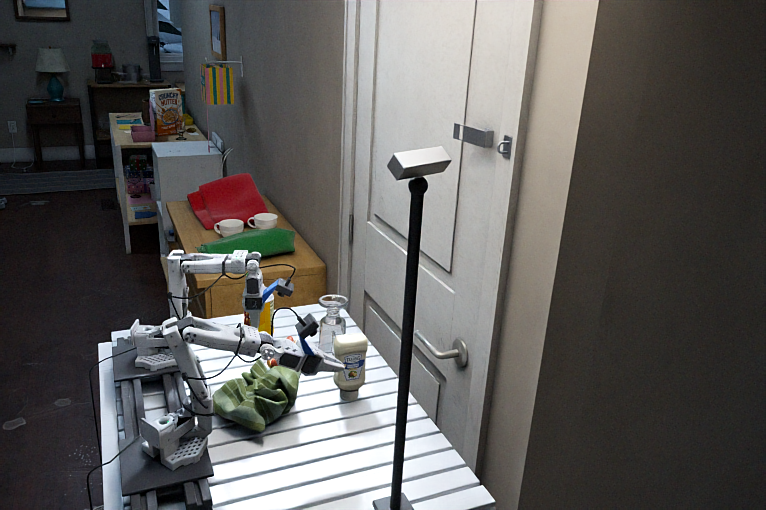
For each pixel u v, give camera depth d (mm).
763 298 1379
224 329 1118
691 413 1426
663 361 1320
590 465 1348
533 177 1142
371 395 1425
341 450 1247
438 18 1396
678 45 1043
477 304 1365
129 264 4209
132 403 1300
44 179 5897
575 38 1008
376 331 1925
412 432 1309
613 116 1042
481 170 1296
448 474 1198
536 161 1130
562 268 1117
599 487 1388
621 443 1363
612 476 1393
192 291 2493
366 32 1755
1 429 2610
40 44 6160
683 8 1020
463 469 1213
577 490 1361
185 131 4603
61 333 3344
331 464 1208
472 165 1325
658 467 1450
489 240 1276
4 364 3051
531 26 1077
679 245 1214
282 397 1286
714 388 1426
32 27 6086
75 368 3047
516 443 1282
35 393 2848
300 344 1184
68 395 2846
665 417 1392
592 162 1059
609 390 1285
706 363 1381
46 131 6443
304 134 2376
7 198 5353
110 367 1484
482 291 1321
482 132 1237
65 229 4748
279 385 1325
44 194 5499
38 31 6116
